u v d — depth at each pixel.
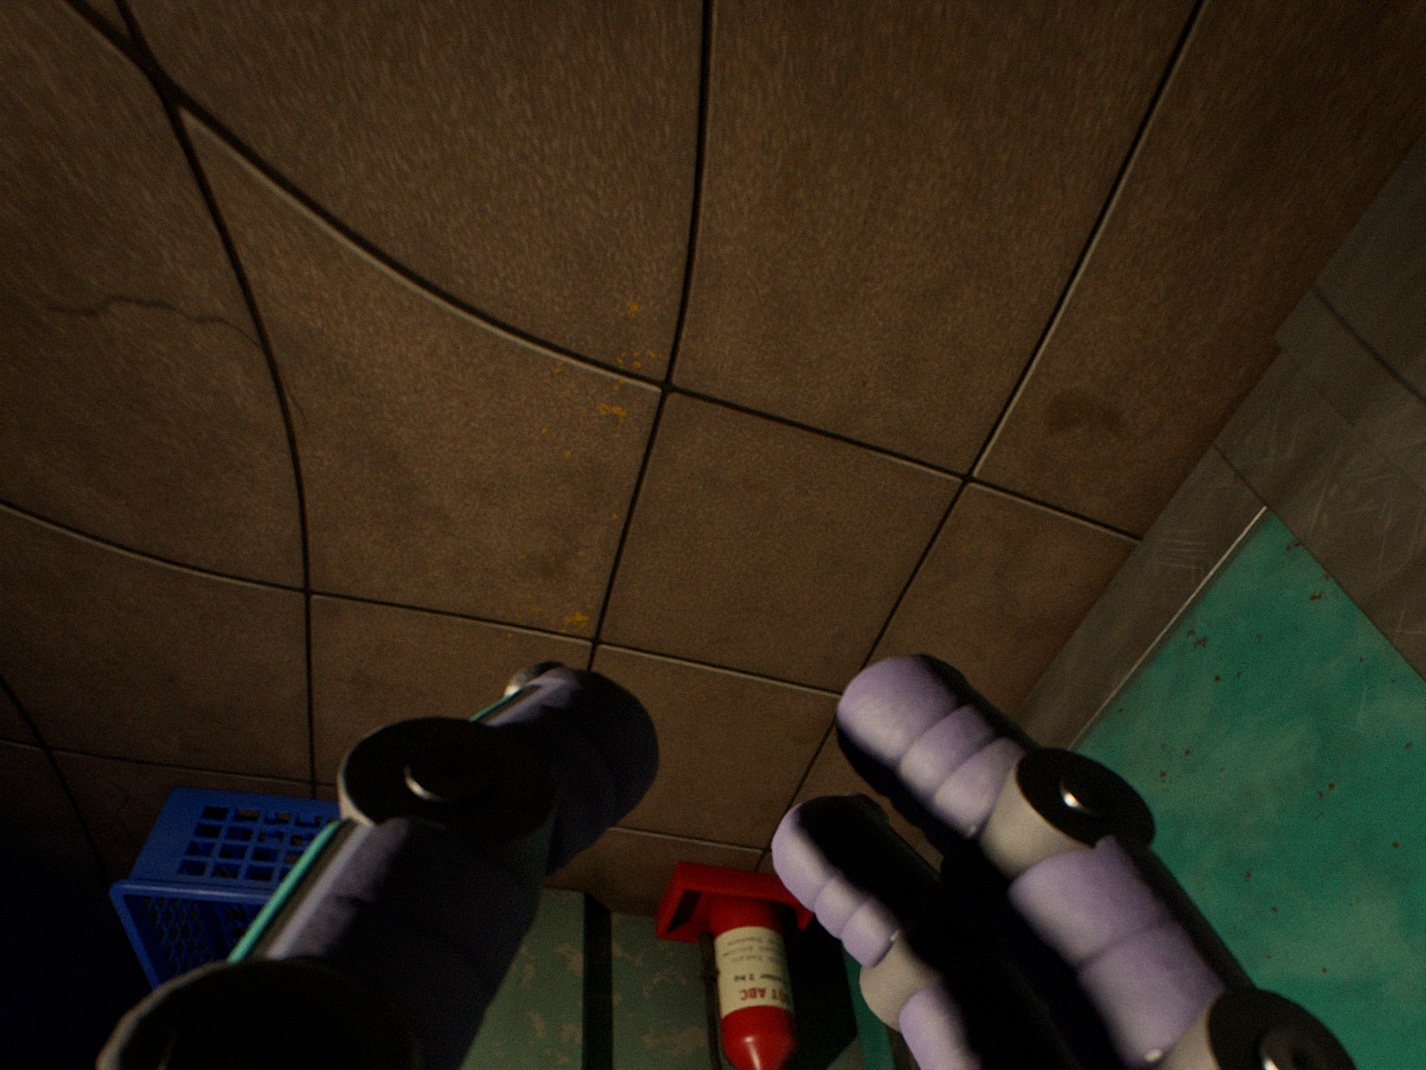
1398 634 0.632
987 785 0.059
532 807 0.053
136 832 1.144
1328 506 0.700
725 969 1.288
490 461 0.788
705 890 1.308
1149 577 0.898
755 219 0.668
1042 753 0.060
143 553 0.833
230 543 0.827
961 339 0.737
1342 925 0.675
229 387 0.731
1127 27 0.656
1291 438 0.745
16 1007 1.465
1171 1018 0.051
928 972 0.069
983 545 0.918
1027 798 0.057
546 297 0.689
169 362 0.724
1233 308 0.756
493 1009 1.184
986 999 0.067
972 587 0.964
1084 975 0.054
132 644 0.908
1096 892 0.055
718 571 0.920
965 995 0.067
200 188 0.667
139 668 0.932
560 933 1.291
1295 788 0.727
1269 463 0.761
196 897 0.994
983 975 0.068
